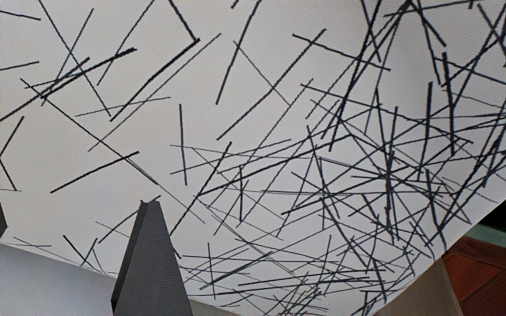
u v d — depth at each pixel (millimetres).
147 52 268
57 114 307
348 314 369
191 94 279
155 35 260
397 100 257
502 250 592
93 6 257
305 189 306
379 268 334
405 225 307
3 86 301
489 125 255
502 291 635
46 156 331
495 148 261
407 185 289
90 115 302
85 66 281
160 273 86
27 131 320
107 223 361
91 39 269
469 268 621
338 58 249
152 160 315
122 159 320
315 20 239
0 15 271
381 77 251
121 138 309
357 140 277
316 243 333
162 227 98
